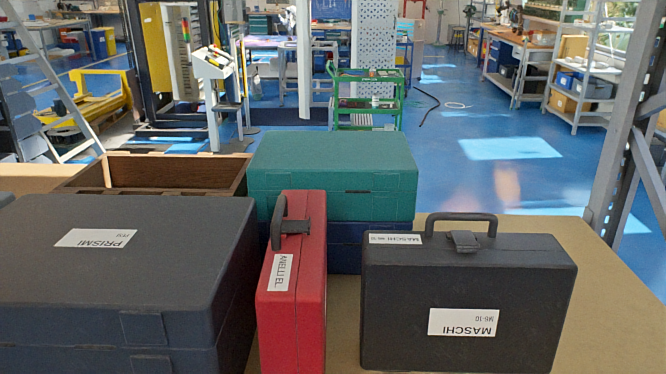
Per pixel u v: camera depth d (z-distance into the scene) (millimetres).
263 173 1044
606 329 980
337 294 1087
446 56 11241
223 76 4436
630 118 1258
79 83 6334
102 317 644
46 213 886
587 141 5389
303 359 679
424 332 822
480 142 5349
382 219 1082
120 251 763
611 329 980
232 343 772
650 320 1006
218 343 687
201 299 650
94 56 10550
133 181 1391
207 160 1354
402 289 784
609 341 948
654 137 4696
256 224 957
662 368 882
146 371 677
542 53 6405
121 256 750
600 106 5974
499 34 7650
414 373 870
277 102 7049
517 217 1439
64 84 8204
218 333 687
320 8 9314
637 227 3527
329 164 1068
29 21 8689
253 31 12686
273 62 8100
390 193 1060
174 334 653
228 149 5043
